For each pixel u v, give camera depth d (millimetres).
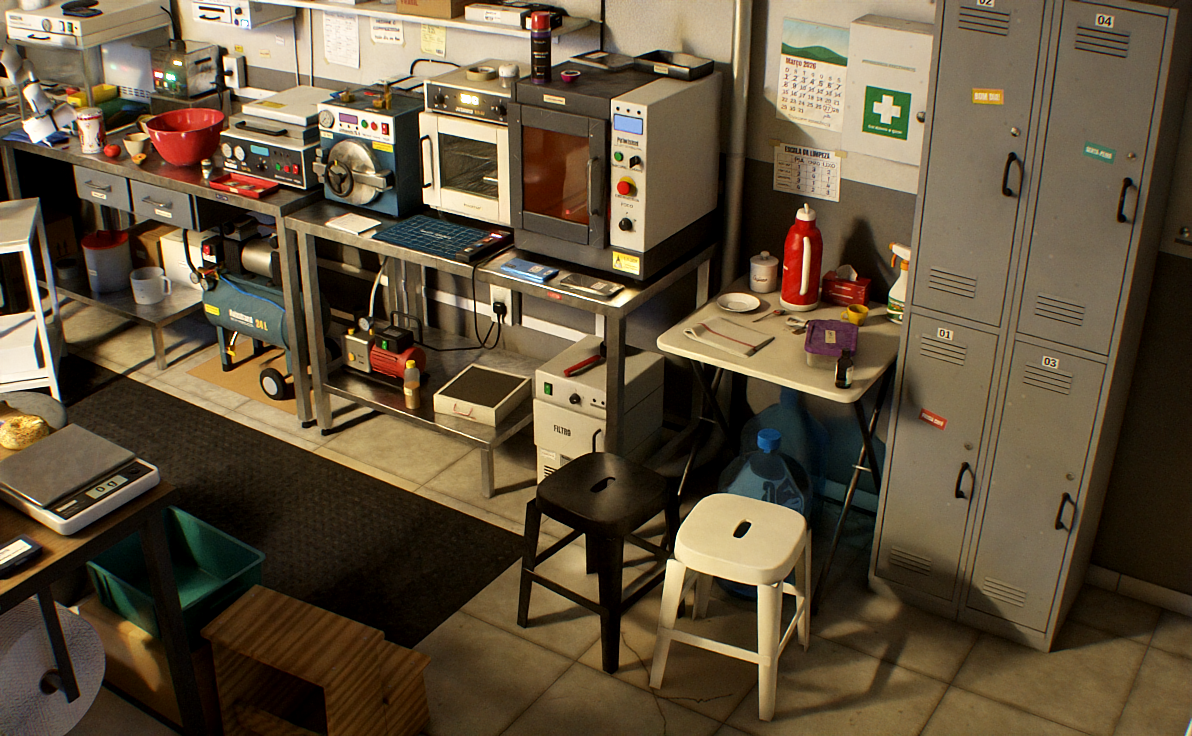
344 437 4507
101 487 2493
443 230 3987
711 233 3906
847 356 3259
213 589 3057
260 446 4445
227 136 4319
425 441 4486
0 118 5092
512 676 3422
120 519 2469
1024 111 2909
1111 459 3504
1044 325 3097
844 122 3470
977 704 3303
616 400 3693
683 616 3647
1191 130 3073
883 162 3597
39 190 5889
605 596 3346
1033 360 3151
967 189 3069
